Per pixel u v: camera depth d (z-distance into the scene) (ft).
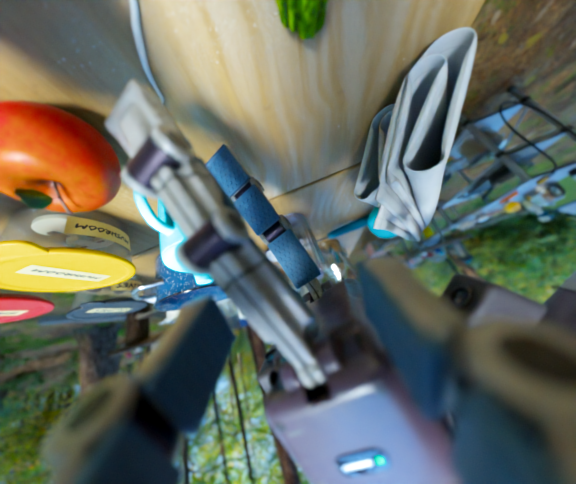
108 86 0.357
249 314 0.245
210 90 0.411
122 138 0.253
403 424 0.182
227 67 0.384
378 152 0.599
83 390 10.967
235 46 0.359
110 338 12.547
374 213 1.073
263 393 20.763
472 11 0.419
